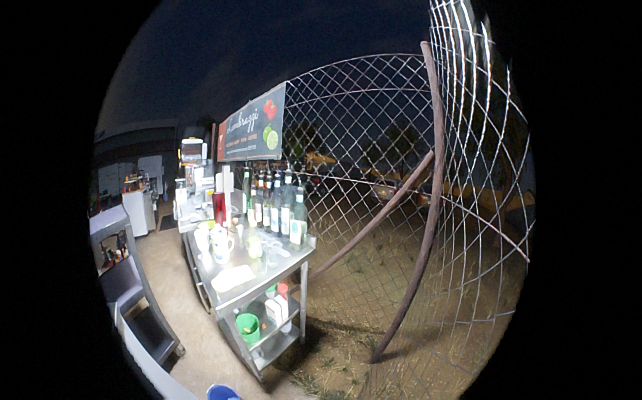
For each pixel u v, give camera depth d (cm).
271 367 66.3
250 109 113.2
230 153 144.0
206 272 42.6
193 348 52.2
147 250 123.1
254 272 51.1
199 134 797.4
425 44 32.5
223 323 57.9
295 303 85.7
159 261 121.5
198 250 54.9
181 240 197.2
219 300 33.8
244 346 41.3
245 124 119.6
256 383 49.8
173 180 629.0
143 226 140.4
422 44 34.1
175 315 69.5
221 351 64.6
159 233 186.7
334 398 43.0
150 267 99.0
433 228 47.2
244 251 63.7
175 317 67.5
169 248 161.0
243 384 45.3
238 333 39.3
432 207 46.0
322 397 45.1
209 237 63.9
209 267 46.8
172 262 135.9
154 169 335.1
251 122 113.0
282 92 87.7
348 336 97.5
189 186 166.1
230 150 143.5
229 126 145.0
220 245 50.4
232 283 41.2
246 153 121.8
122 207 29.5
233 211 123.2
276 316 64.7
